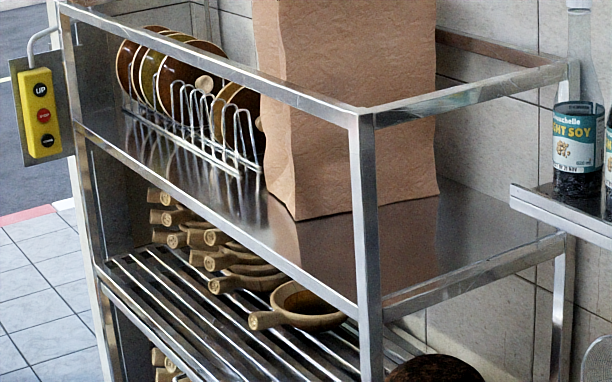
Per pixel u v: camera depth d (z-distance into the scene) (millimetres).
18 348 3985
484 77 1658
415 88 1639
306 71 1575
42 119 2309
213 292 2144
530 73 1399
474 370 1748
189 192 1816
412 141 1678
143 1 2509
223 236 2106
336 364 2069
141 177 2639
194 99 2059
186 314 2316
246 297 2376
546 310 1659
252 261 2166
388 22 1593
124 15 2494
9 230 5143
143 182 2646
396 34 1603
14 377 3769
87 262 2855
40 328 4131
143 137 2132
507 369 1789
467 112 1720
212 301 2215
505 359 1787
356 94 1615
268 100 1706
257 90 1481
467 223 1604
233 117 1910
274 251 1560
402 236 1577
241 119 1916
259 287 2195
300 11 1542
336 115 1308
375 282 1349
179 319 2147
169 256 2746
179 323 2146
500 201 1677
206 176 1886
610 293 1514
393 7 1586
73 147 2434
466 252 1506
